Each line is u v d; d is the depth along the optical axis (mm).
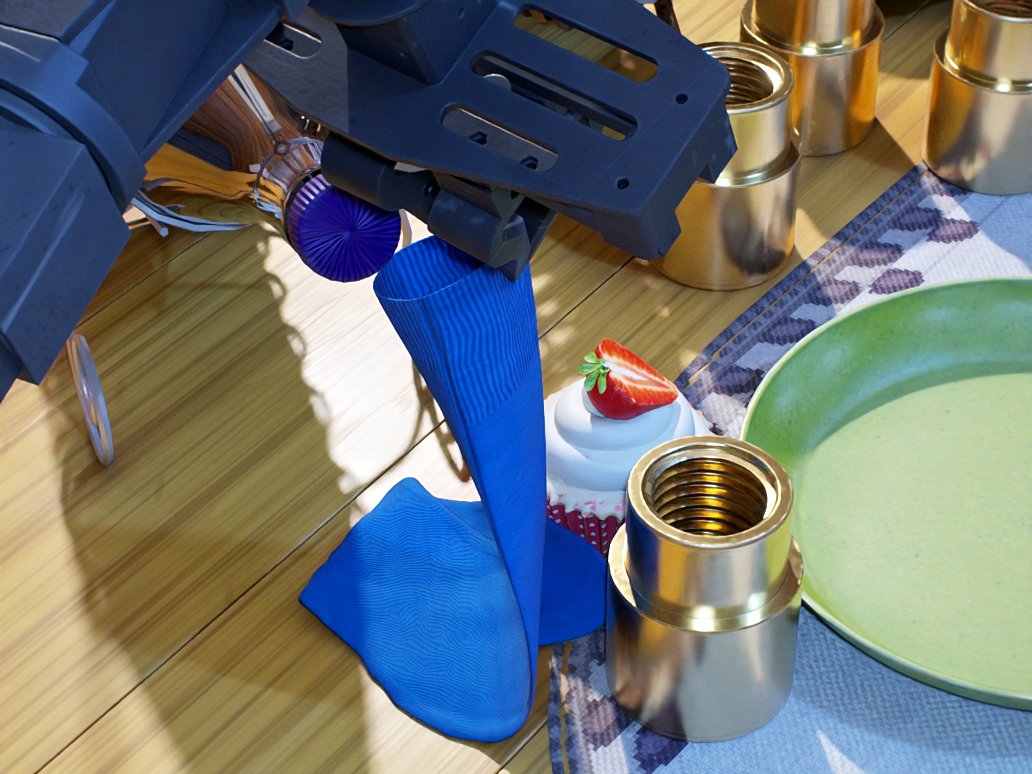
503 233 558
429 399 831
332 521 781
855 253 895
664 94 508
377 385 837
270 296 879
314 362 848
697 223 860
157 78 410
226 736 707
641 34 516
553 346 854
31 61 380
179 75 417
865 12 920
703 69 508
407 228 833
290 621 745
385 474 799
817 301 871
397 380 839
